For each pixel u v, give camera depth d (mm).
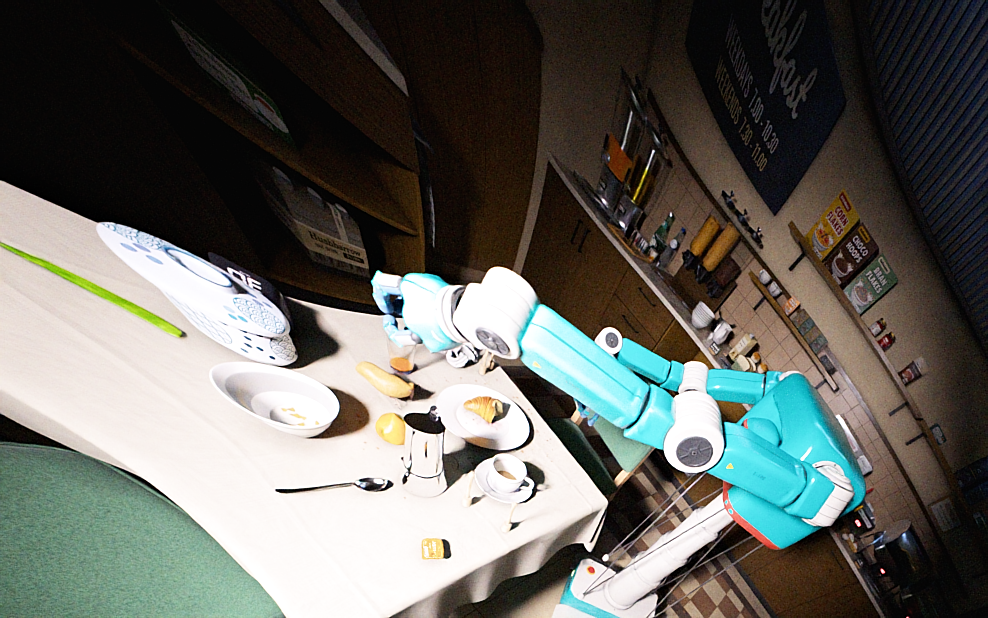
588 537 1077
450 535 623
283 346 458
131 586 439
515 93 1306
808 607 2511
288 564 417
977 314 1460
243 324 412
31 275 372
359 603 476
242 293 417
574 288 1899
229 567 509
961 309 1482
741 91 1397
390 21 1083
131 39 767
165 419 377
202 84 823
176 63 805
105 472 467
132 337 391
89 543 434
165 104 994
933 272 1454
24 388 335
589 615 1477
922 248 1421
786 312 1841
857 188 1404
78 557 426
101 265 405
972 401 1706
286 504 434
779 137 1414
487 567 689
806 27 1252
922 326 1621
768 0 1270
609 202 1738
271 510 418
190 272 387
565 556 1655
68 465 453
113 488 462
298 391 460
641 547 2059
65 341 362
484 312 257
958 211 1298
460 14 1141
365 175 1064
